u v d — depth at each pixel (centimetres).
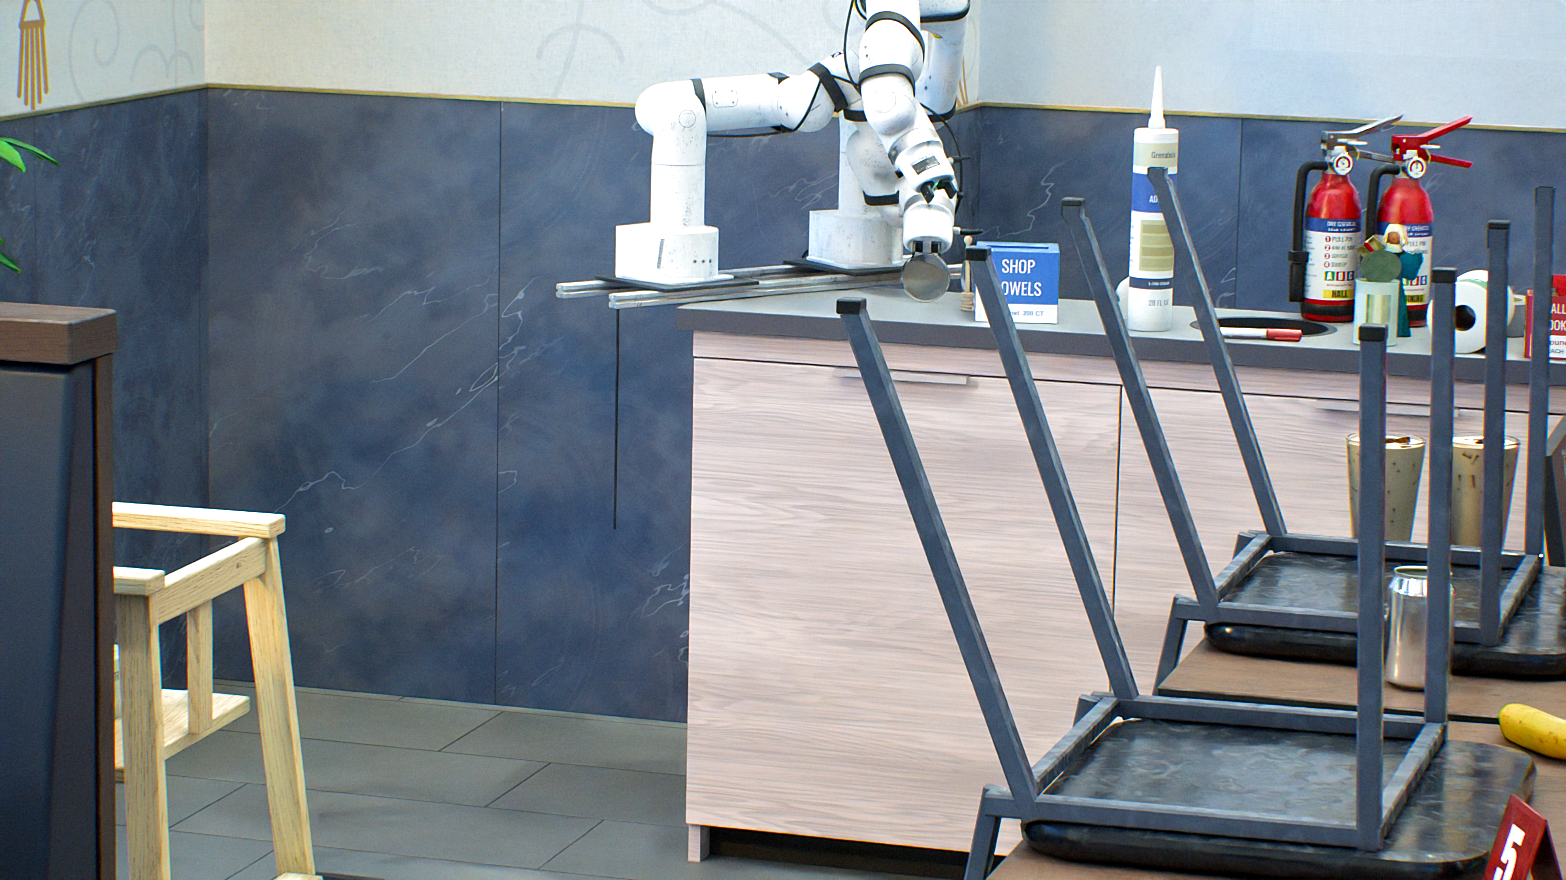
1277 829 316.6
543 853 598.6
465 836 607.1
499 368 682.0
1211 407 559.7
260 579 470.1
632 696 684.1
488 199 677.8
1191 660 395.6
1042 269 568.5
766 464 580.6
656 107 585.7
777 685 585.4
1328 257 575.6
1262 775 339.3
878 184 599.7
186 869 585.9
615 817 619.9
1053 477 359.7
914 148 576.0
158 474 681.4
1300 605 408.3
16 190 624.7
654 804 628.2
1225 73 673.7
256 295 693.3
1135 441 563.7
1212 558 563.0
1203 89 675.2
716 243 588.7
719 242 666.7
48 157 528.4
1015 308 569.6
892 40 576.6
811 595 581.7
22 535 400.9
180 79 681.6
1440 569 350.3
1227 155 674.5
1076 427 565.9
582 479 680.6
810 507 579.6
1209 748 348.9
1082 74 680.9
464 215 679.5
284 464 696.8
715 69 663.4
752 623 585.1
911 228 593.7
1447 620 351.1
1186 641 566.0
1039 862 321.6
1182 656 566.6
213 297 695.8
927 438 572.7
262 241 691.4
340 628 698.5
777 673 585.1
